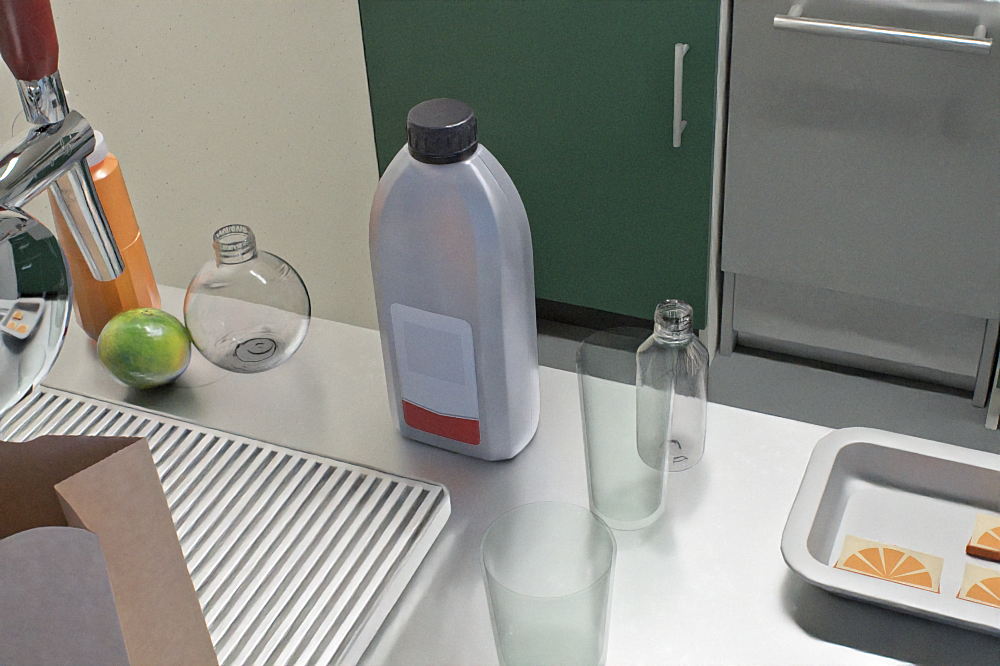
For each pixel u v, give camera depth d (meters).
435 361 0.896
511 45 2.229
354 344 1.047
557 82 2.234
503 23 2.212
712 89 2.133
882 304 2.315
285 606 0.808
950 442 2.290
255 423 0.978
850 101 2.099
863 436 0.889
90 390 1.019
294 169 2.216
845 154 2.152
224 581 0.827
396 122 2.407
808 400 2.395
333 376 1.017
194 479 0.899
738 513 0.882
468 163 0.825
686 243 2.314
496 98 2.298
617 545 0.865
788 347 2.489
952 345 2.307
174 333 0.991
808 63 2.091
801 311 2.386
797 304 2.381
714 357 2.505
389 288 0.879
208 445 0.928
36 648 0.574
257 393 1.006
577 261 2.425
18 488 0.617
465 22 2.238
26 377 0.527
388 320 0.896
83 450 0.593
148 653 0.637
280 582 0.822
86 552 0.543
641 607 0.823
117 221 1.007
